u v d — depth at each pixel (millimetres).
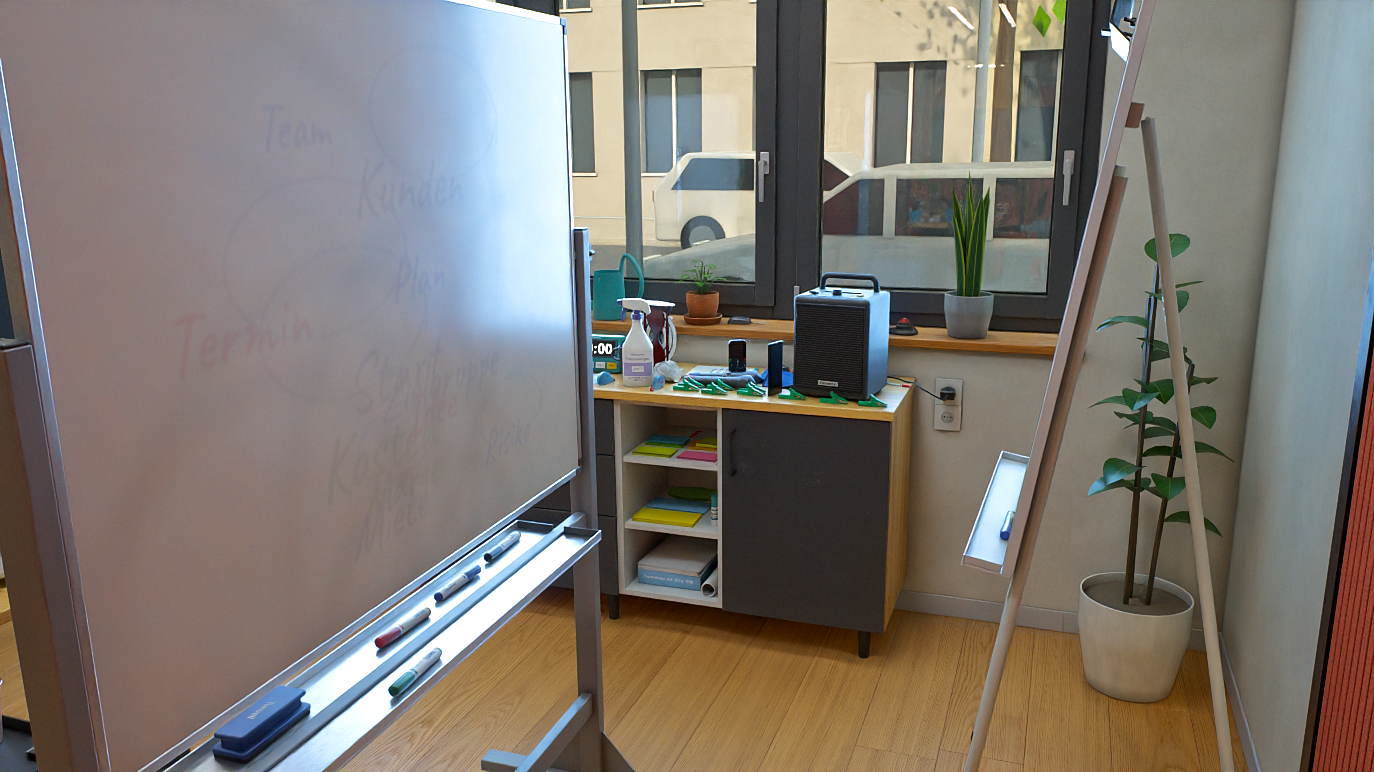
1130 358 3114
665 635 3369
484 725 2864
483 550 2045
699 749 2742
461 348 1727
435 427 1669
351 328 1451
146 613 1147
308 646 1410
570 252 2091
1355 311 1993
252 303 1268
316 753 1383
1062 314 3321
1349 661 1434
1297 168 2603
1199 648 3228
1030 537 1925
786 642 3314
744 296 3662
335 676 1581
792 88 3469
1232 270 2971
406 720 2892
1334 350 2125
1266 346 2828
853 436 2993
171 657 1185
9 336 3784
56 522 1016
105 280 1069
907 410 3251
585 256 2120
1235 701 2861
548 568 1968
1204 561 2120
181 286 1163
